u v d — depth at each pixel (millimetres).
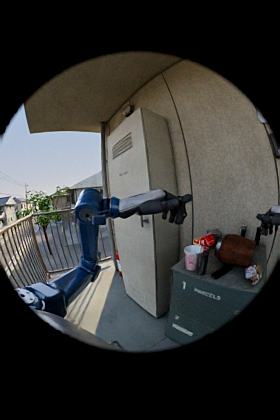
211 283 294
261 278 175
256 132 317
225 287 246
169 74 616
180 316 405
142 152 700
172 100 712
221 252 361
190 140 697
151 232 721
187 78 514
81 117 1375
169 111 768
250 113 295
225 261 341
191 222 786
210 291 297
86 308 913
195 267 395
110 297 1176
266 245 336
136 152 746
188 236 813
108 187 1839
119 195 991
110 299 1137
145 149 676
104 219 228
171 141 826
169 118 788
